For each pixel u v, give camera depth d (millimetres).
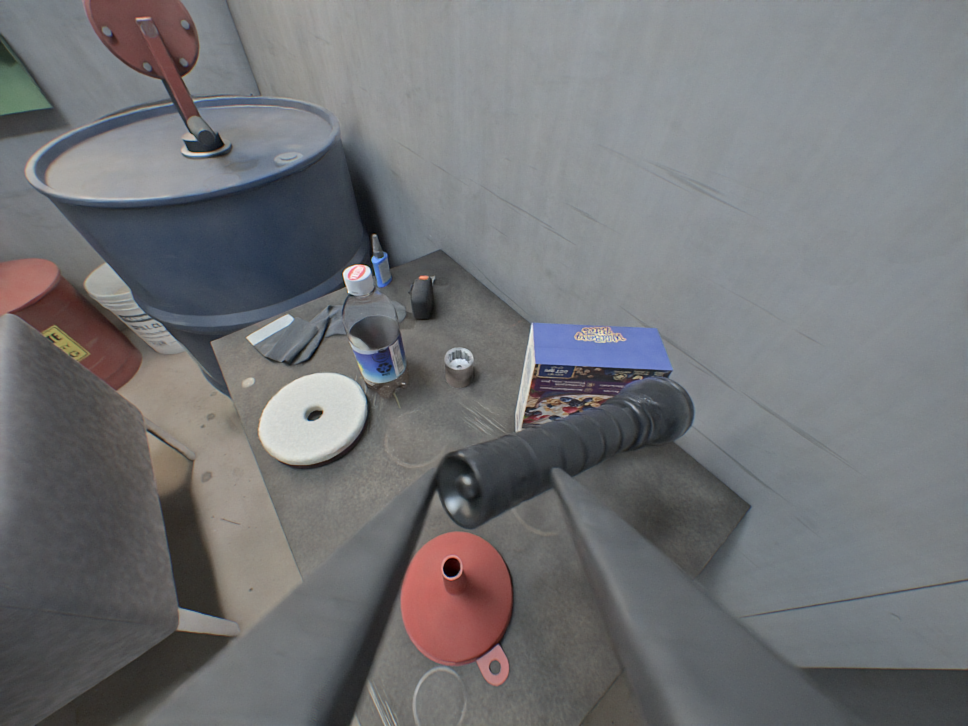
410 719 339
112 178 669
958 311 254
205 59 1370
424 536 443
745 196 324
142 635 700
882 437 324
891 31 222
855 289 293
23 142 1225
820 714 54
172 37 611
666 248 407
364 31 689
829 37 243
